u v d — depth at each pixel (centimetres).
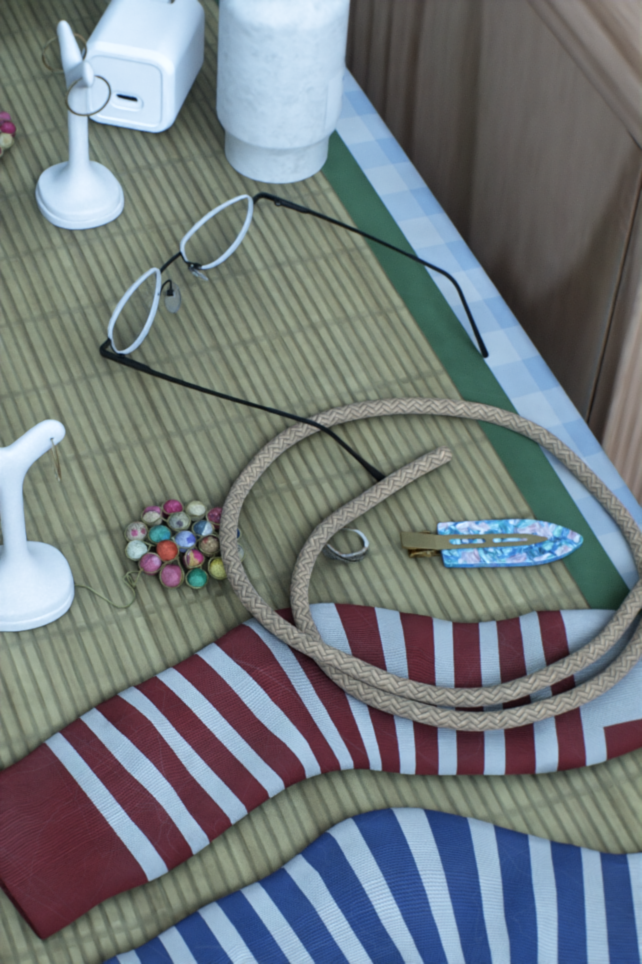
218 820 75.3
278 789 76.5
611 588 83.9
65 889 73.1
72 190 98.7
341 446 89.3
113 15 102.8
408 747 77.3
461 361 93.0
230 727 78.0
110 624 82.4
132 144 103.7
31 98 106.3
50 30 110.5
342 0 95.1
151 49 100.7
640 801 76.9
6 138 102.6
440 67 111.7
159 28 102.0
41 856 73.8
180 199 100.7
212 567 83.6
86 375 92.1
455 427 90.2
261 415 90.6
